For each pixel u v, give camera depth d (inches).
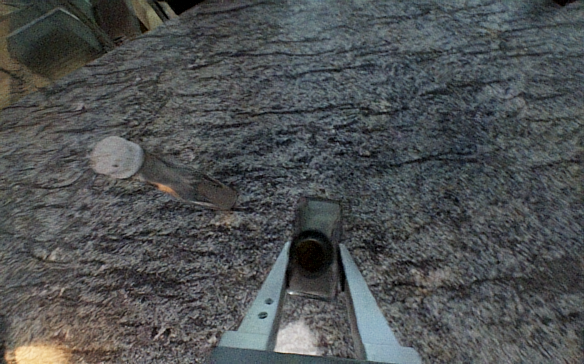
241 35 14.31
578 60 10.28
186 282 10.29
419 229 9.33
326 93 12.00
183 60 14.52
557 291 8.00
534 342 7.71
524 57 10.75
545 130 9.64
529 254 8.45
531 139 9.63
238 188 11.23
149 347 9.73
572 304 7.83
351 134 11.07
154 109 13.70
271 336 3.23
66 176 13.31
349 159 10.71
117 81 14.97
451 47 11.56
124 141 5.62
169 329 9.81
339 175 10.57
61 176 13.37
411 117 10.81
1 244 12.65
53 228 12.38
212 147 12.20
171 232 11.14
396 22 12.59
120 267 11.05
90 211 12.30
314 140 11.31
